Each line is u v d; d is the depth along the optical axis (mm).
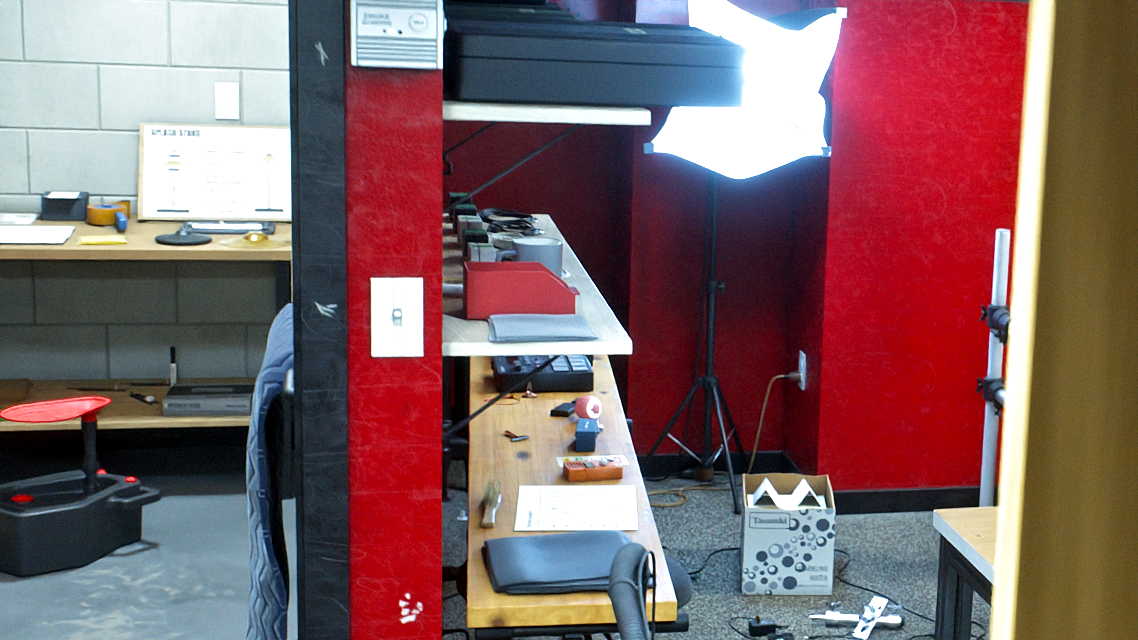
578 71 2895
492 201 6333
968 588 3125
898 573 5523
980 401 6111
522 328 2973
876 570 5536
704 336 6264
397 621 2893
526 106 2863
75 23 5917
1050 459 1199
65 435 6153
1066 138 1157
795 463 6267
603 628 3175
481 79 2852
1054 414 1193
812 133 5600
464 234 3521
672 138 5509
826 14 5485
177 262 6159
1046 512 1206
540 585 3174
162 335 6191
